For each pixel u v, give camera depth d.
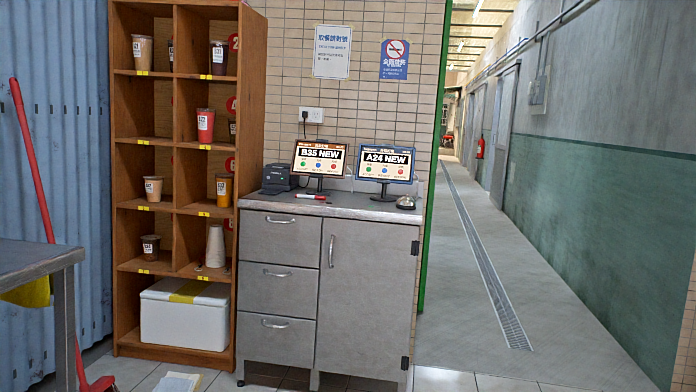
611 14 3.476
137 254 2.433
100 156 2.294
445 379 2.338
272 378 2.246
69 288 1.407
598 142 3.485
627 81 3.086
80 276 2.233
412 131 2.299
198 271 2.272
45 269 1.265
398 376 2.014
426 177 2.322
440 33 2.214
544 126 5.068
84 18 2.098
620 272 2.933
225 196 2.263
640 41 2.955
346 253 1.968
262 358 2.096
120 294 2.323
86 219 2.223
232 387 2.154
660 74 2.663
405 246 1.926
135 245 2.409
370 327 2.000
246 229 2.018
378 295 1.974
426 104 2.270
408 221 1.897
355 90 2.310
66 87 2.043
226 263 2.414
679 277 2.297
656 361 2.440
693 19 2.389
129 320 2.418
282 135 2.398
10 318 1.870
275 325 2.020
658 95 2.662
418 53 2.241
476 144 10.911
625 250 2.891
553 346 2.774
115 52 2.130
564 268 3.994
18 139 1.823
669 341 2.337
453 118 19.682
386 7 2.232
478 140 10.402
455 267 4.153
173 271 2.235
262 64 2.295
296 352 2.068
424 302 3.304
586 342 2.859
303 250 1.994
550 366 2.540
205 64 2.351
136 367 2.270
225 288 2.405
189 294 2.299
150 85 2.416
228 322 2.315
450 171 12.328
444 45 2.855
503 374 2.423
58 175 2.034
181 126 2.171
